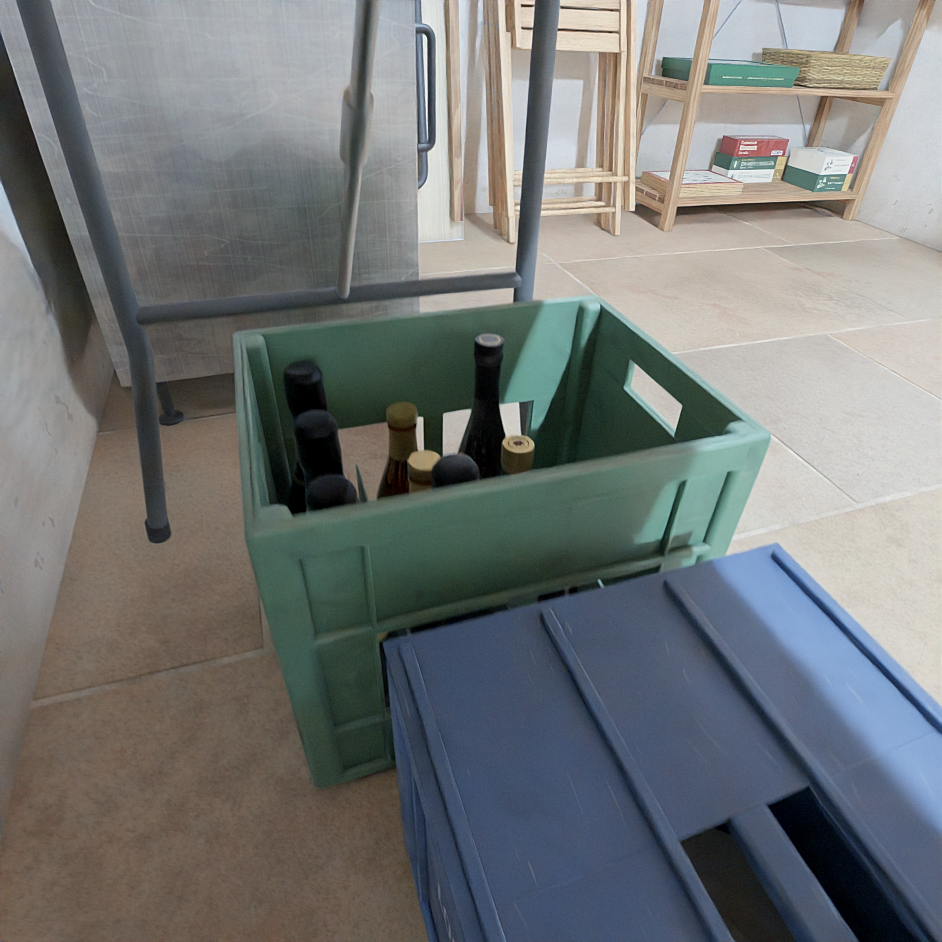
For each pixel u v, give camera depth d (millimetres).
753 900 445
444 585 466
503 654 370
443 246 1894
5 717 585
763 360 1348
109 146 782
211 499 918
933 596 809
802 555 865
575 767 316
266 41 770
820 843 446
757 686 351
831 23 2192
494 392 647
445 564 453
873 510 949
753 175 2322
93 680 670
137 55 736
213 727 633
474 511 419
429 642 375
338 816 568
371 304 1028
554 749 323
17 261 815
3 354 726
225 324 968
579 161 2209
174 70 757
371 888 522
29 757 598
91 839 542
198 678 678
